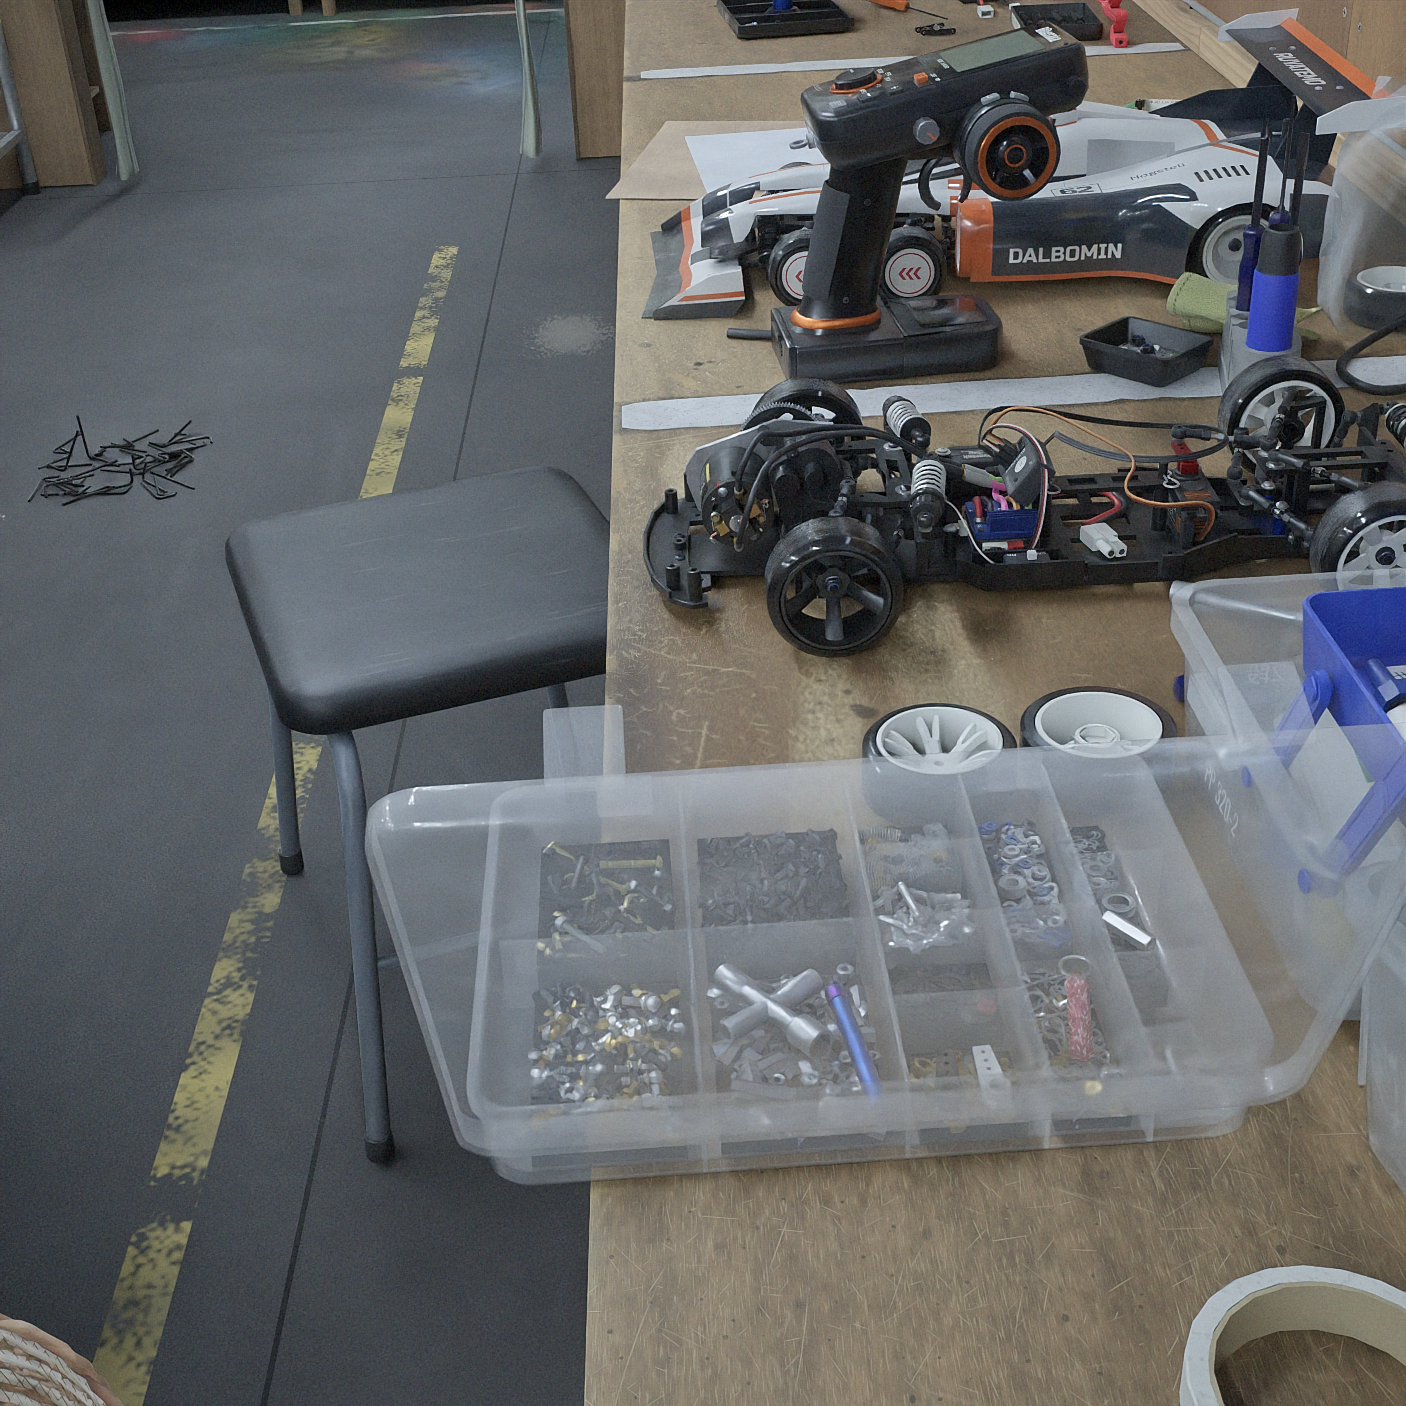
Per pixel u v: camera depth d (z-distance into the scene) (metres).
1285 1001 0.644
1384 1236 0.553
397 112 5.046
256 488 2.927
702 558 0.938
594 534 1.702
